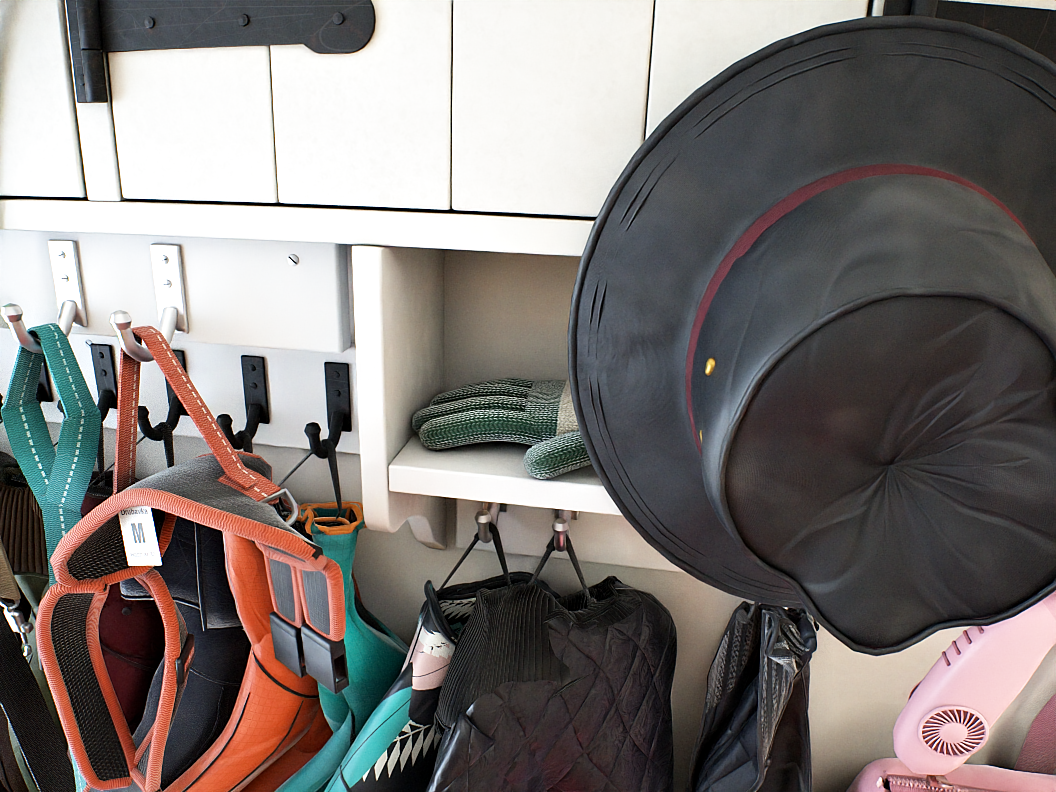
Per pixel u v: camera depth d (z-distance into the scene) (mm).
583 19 351
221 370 592
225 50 382
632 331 374
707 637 622
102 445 596
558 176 377
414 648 544
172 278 453
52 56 398
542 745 524
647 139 341
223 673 614
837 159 320
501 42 360
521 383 523
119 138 407
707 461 303
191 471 441
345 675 457
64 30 394
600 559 593
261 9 370
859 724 628
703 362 326
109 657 602
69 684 487
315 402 587
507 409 474
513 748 513
